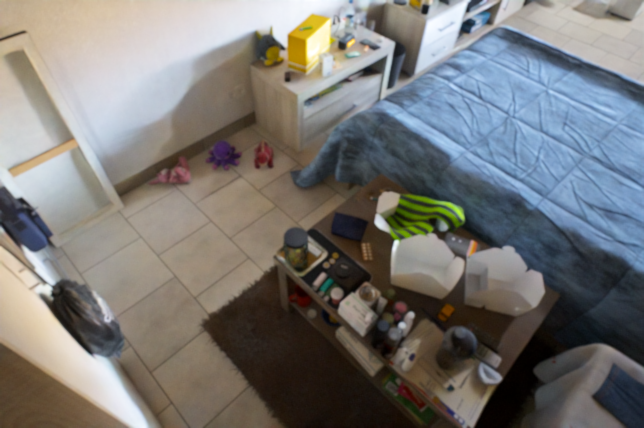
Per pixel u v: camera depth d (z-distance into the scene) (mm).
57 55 1739
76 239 2194
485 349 1400
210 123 2591
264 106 2668
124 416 1009
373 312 1407
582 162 1886
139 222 2282
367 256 1651
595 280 1552
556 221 1658
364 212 1801
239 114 2730
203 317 1937
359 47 2690
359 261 1637
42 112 1801
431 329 1435
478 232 1829
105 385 1064
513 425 1681
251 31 2406
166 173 2426
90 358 1140
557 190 1765
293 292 1846
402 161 1965
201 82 2359
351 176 2268
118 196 2281
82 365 968
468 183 1793
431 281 1445
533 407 1729
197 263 2125
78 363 941
